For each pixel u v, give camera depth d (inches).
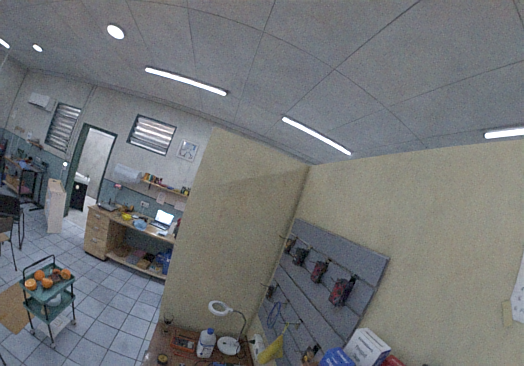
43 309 24.61
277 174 43.12
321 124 81.99
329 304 21.50
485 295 5.73
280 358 24.61
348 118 67.09
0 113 56.97
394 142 66.87
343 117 68.05
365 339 11.09
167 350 28.98
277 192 43.31
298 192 44.58
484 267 6.71
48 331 24.95
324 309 21.89
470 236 8.79
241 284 42.24
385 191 20.50
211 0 30.64
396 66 32.27
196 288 39.66
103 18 34.92
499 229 6.33
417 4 15.09
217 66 61.50
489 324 4.33
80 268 67.63
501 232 6.10
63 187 87.47
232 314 42.02
